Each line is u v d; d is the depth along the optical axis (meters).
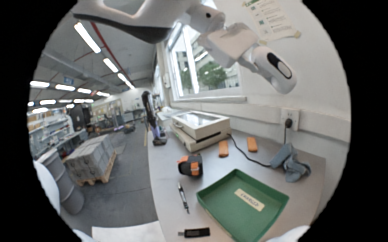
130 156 1.942
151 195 0.938
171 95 2.115
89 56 1.679
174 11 0.112
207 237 0.101
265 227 0.071
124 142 2.851
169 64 1.824
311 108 0.180
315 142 0.163
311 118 0.176
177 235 0.112
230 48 0.142
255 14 0.224
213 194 0.223
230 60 0.144
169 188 0.272
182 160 0.310
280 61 0.125
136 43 2.413
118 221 0.462
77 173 0.744
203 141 0.478
